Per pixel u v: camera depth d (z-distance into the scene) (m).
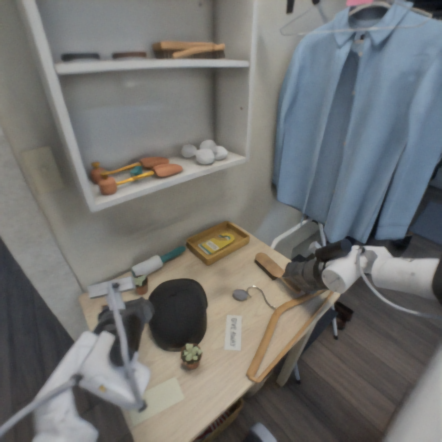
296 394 1.144
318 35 0.695
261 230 1.330
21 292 1.691
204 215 0.983
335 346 1.351
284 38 0.813
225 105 0.718
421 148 0.632
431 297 0.356
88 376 0.286
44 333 1.420
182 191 0.853
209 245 0.931
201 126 0.769
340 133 0.809
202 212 0.967
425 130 0.601
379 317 1.498
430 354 1.267
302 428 1.018
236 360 0.576
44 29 0.419
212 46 0.532
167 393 0.510
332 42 0.670
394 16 0.530
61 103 0.377
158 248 0.904
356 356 1.292
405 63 0.542
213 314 0.691
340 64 0.652
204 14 0.598
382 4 0.551
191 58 0.566
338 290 0.503
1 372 1.204
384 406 1.069
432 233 2.257
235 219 1.130
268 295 0.746
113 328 0.368
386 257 0.443
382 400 1.092
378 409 1.060
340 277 0.482
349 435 0.982
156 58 0.551
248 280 0.800
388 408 1.060
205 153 0.662
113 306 0.339
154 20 0.533
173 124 0.703
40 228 0.579
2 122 0.448
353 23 0.635
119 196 0.532
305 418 1.052
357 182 0.749
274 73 0.864
